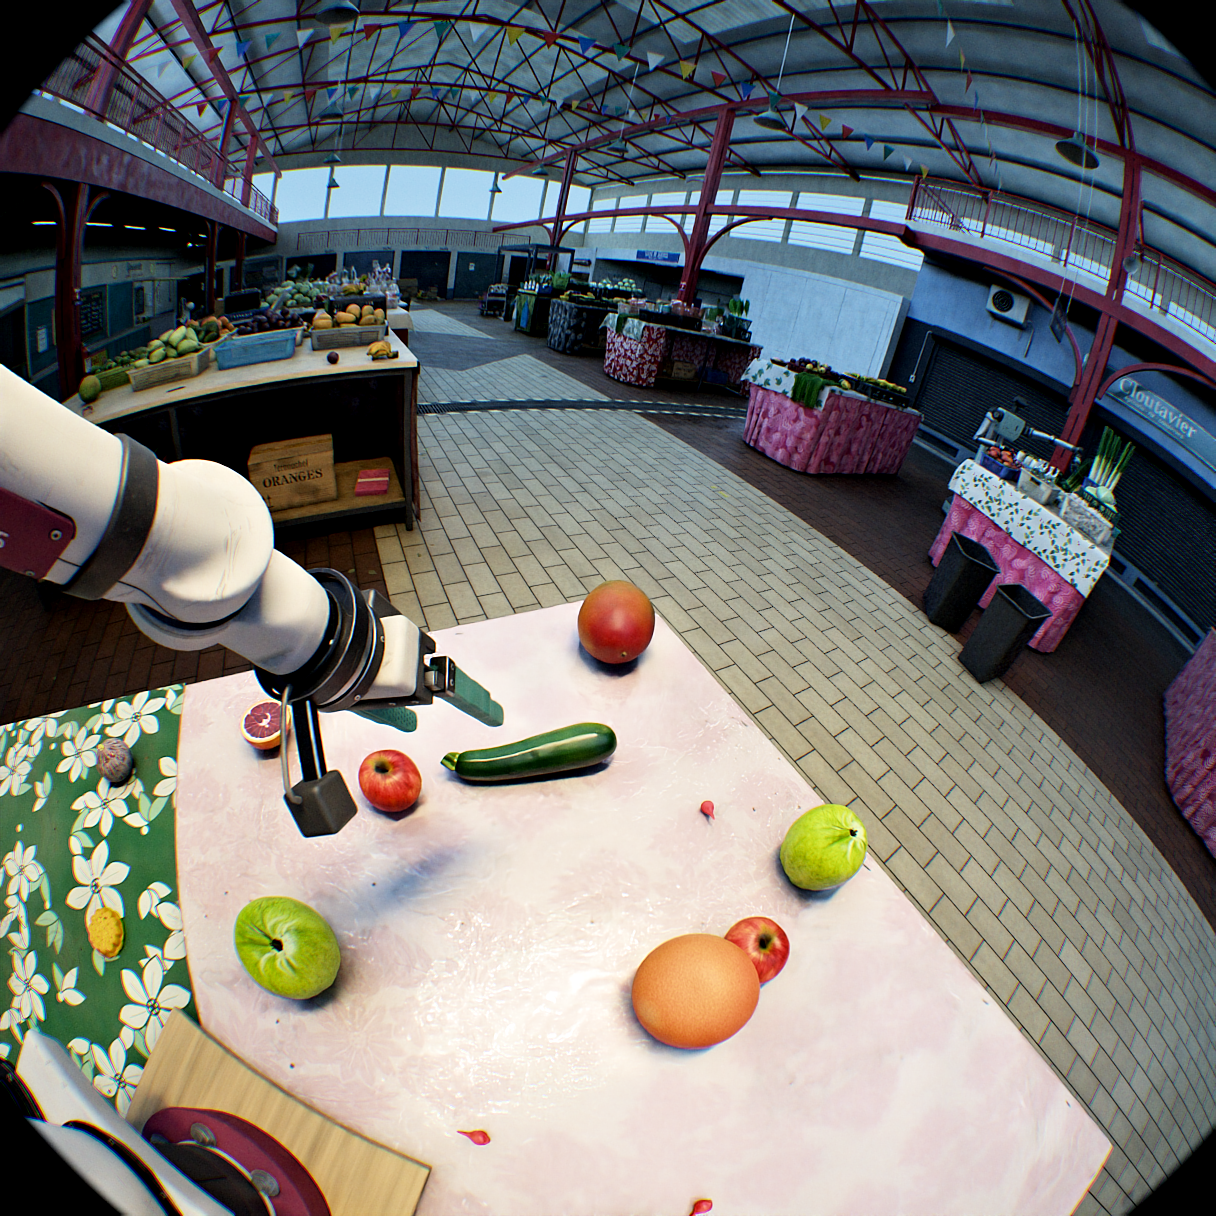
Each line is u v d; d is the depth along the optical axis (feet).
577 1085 0.910
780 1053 1.032
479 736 1.852
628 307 19.199
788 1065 0.996
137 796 1.133
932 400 25.771
